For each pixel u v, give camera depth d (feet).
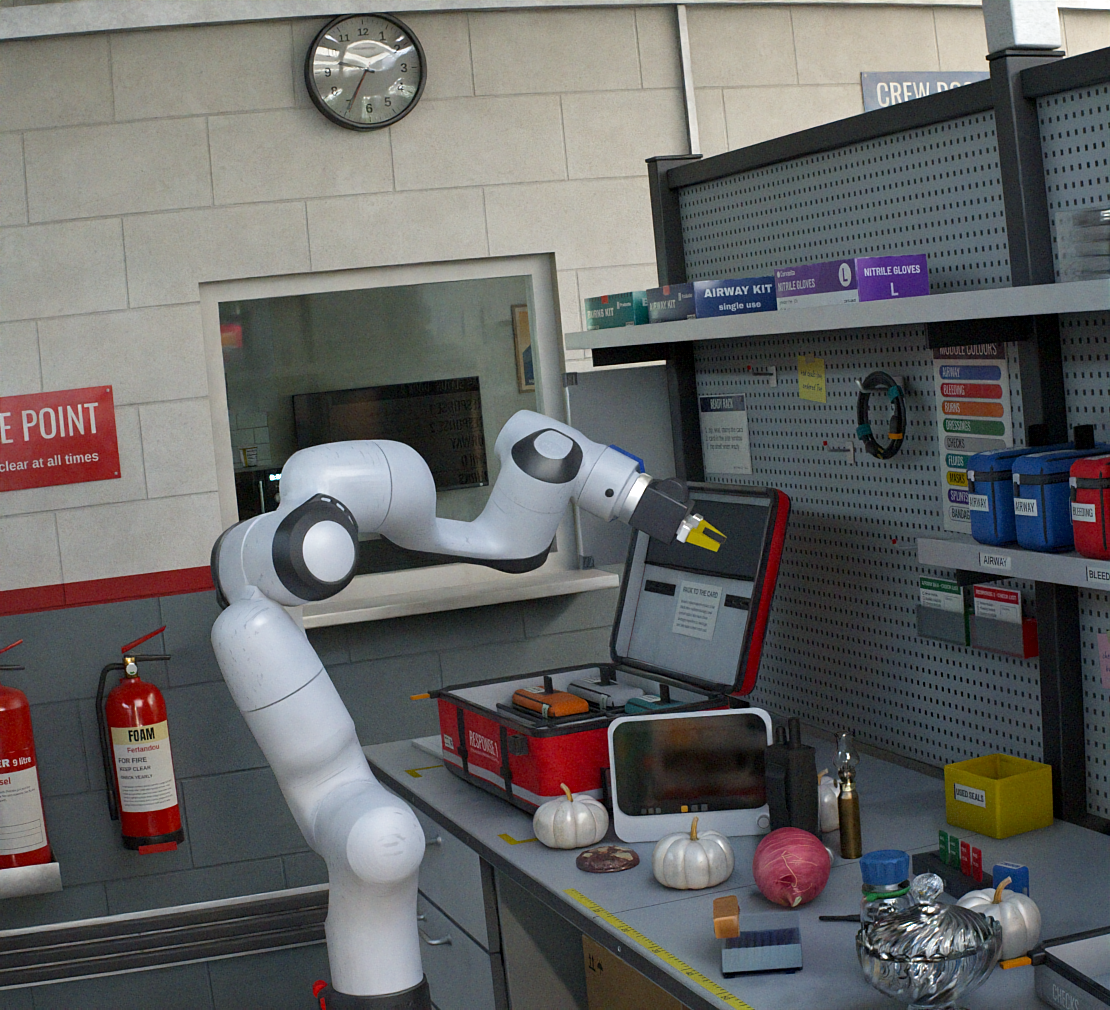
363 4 14.659
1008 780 8.196
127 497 14.388
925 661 9.767
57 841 14.300
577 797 8.980
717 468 12.005
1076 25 17.109
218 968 14.773
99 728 14.034
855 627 10.480
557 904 8.156
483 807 9.841
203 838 14.696
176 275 14.437
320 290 14.977
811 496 10.820
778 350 11.004
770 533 9.645
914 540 9.746
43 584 14.194
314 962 15.041
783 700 11.474
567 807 8.805
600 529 12.192
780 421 11.091
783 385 10.997
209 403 14.720
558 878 8.362
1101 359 7.981
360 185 14.894
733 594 10.059
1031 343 8.260
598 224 15.579
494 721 9.762
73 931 14.270
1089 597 8.272
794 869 7.448
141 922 14.452
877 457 9.696
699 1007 6.697
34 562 14.163
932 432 9.447
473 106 15.174
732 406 11.682
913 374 9.560
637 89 15.641
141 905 14.545
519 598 14.940
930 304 7.776
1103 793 8.298
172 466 14.497
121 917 14.467
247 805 14.807
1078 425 7.546
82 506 14.272
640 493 8.061
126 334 14.327
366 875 6.843
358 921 7.035
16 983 14.125
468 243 15.215
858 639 10.461
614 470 8.061
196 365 14.524
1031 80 8.075
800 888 7.463
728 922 6.905
